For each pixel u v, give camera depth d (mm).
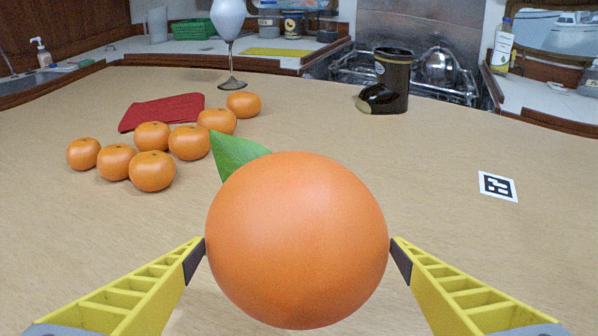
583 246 324
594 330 236
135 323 79
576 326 238
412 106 709
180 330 258
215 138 205
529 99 901
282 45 1347
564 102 918
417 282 117
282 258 129
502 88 972
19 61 1322
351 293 139
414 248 139
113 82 923
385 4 1322
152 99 754
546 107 848
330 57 1208
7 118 718
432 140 568
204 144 492
